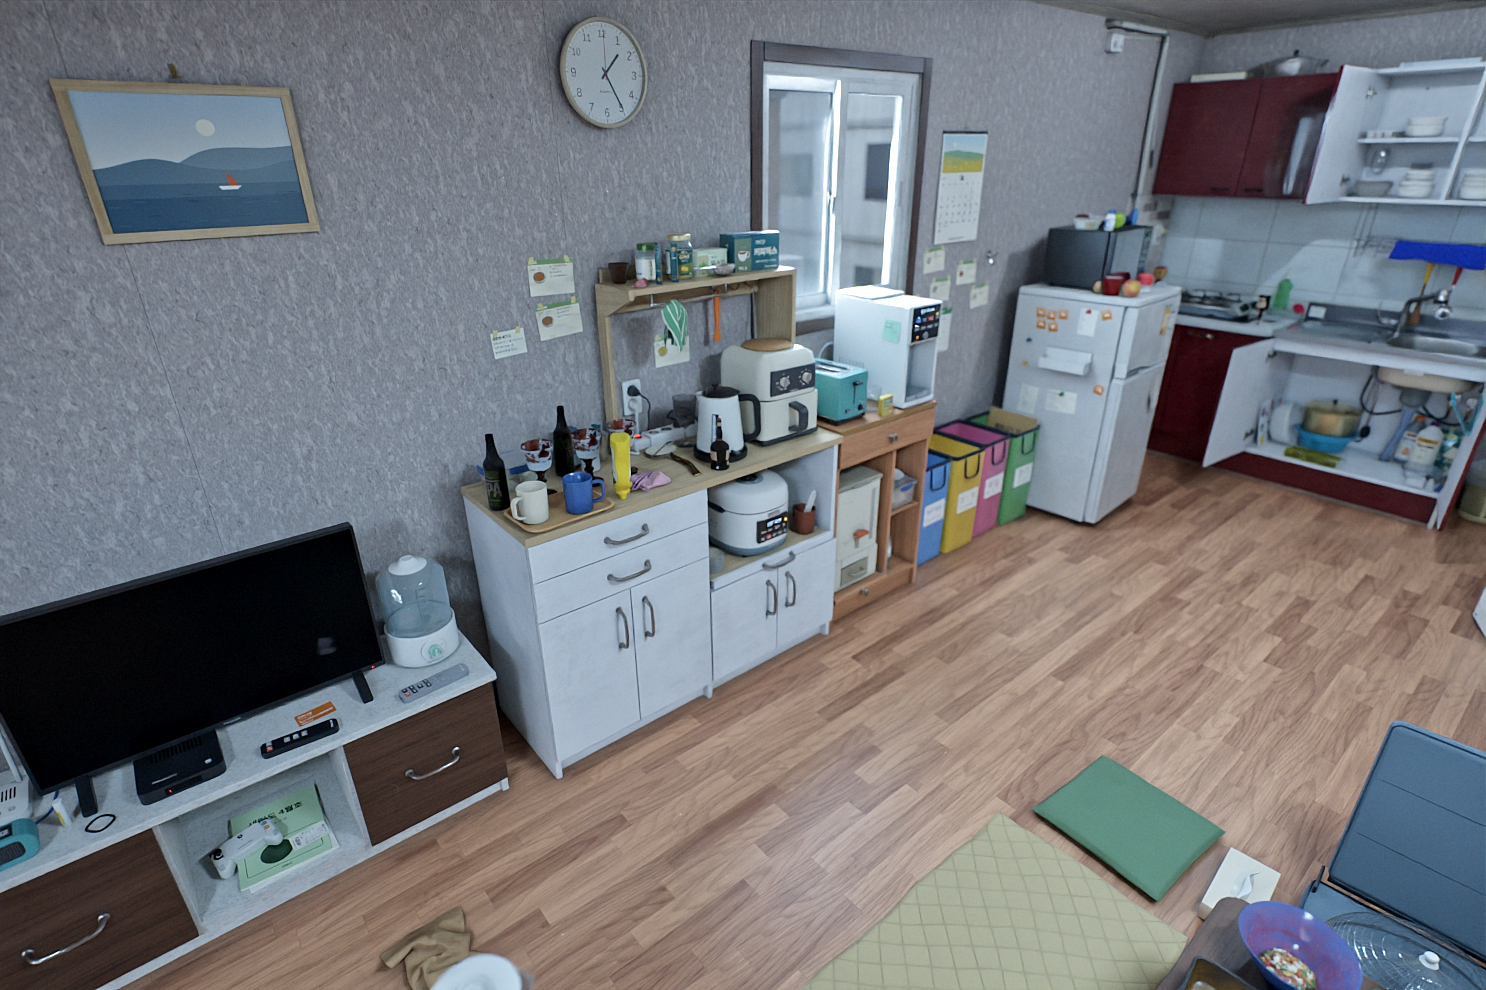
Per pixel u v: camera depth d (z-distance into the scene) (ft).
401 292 6.651
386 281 6.546
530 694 7.586
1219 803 7.297
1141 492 13.899
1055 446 12.547
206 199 5.561
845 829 7.058
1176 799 7.347
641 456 8.205
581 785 7.580
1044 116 11.866
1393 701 8.613
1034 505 13.142
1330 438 13.714
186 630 5.652
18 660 5.062
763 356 8.127
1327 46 13.096
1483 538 12.155
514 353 7.487
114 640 5.377
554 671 7.116
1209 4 11.737
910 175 10.408
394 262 6.539
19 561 5.555
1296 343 13.209
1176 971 4.734
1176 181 14.487
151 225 5.410
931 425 10.000
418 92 6.251
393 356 6.776
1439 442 12.851
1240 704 8.590
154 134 5.266
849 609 10.335
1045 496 12.941
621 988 5.734
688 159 8.063
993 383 13.372
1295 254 14.231
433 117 6.380
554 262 7.461
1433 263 12.522
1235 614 10.245
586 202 7.483
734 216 8.677
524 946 6.045
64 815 5.310
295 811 6.932
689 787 7.543
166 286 5.599
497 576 7.381
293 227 5.946
